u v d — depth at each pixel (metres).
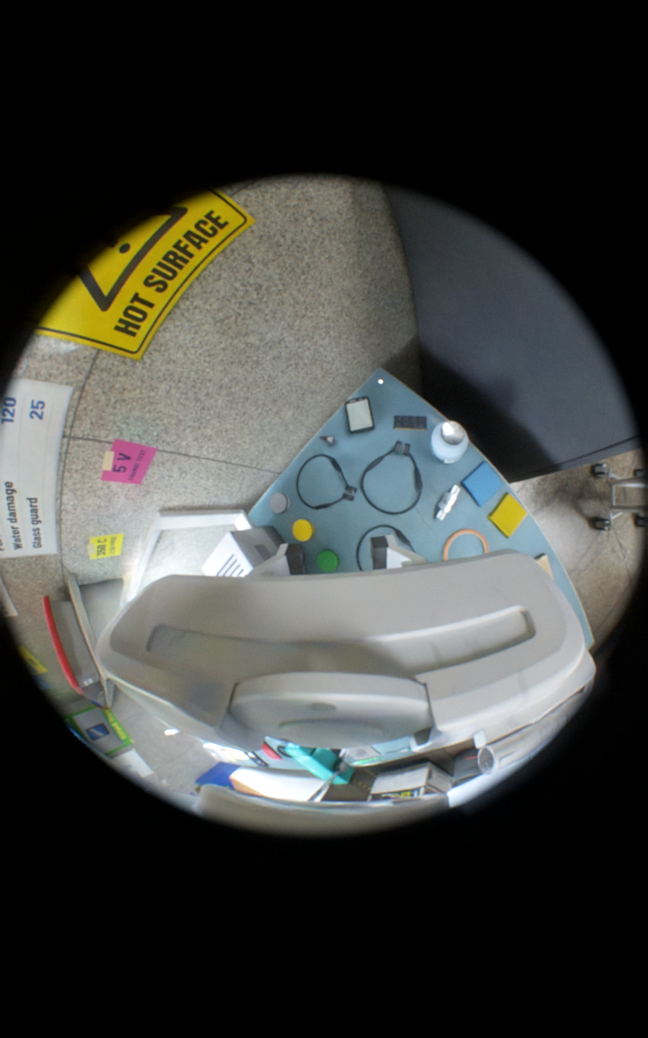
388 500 0.446
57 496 0.184
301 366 0.349
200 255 0.116
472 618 0.061
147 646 0.064
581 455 0.225
